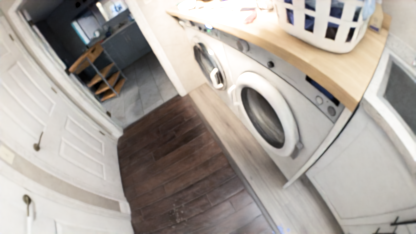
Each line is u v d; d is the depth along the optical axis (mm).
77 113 1261
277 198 896
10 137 378
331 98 296
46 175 580
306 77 361
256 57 566
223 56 892
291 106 541
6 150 322
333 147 476
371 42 204
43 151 645
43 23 1603
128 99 2290
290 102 521
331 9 169
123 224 1003
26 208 284
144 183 1336
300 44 298
